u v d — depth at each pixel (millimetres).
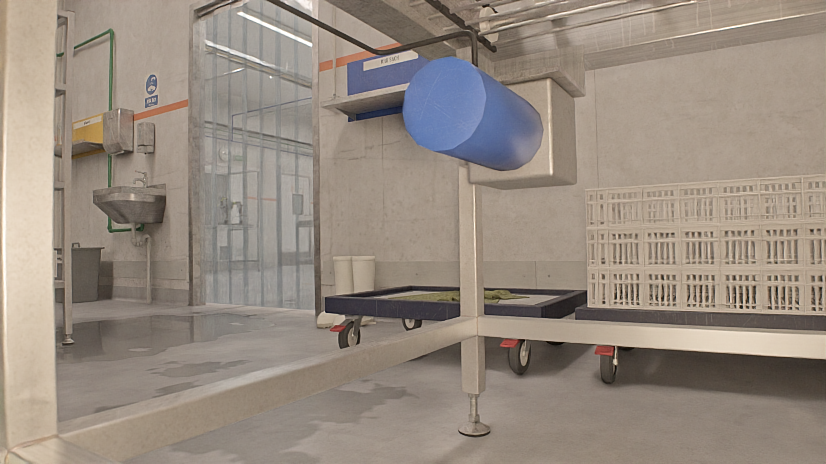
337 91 3079
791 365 1630
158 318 3111
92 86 4579
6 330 389
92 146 4378
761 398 1302
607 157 2281
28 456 374
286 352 2053
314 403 1370
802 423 1106
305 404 1362
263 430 1166
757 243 1320
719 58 2049
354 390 1492
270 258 11562
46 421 411
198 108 3840
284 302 3968
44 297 414
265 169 11506
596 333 988
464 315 1133
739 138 2014
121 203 3694
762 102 1971
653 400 1326
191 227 3785
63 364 1843
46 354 414
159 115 4019
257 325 2790
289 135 12156
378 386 1532
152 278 4037
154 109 4054
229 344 2237
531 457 992
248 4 6737
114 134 4128
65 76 2272
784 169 1933
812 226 1255
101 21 4521
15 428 391
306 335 2451
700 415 1195
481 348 1135
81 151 4579
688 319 1374
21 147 401
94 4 4597
